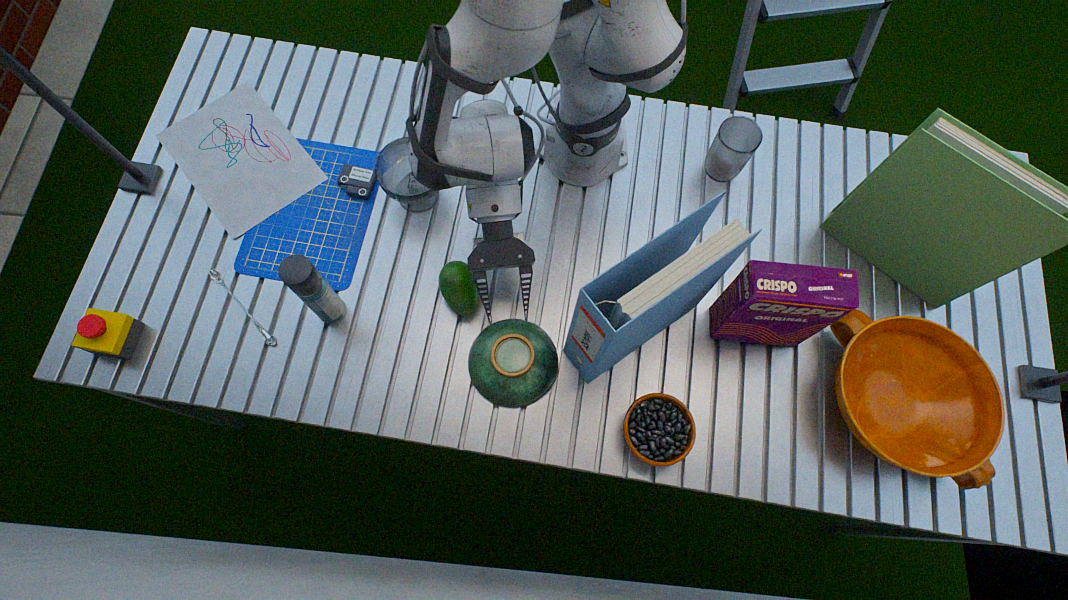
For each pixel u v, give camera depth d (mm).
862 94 2192
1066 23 2324
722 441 1034
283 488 1693
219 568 1105
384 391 1047
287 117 1227
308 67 1271
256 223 1144
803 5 1796
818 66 2004
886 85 2208
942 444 1001
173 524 1655
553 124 1094
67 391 1767
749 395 1061
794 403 1067
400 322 1089
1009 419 1067
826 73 1996
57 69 2133
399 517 1675
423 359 1080
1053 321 1918
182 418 1749
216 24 2222
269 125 1219
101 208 1964
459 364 1066
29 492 1674
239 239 1135
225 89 1246
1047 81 2231
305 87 1267
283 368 1057
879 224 1065
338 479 1704
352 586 1032
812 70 2000
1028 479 1026
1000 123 2164
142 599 754
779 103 2170
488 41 657
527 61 686
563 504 1697
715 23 2285
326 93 1263
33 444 1716
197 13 2236
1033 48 2280
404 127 1227
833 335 1102
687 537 1677
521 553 1652
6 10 2019
